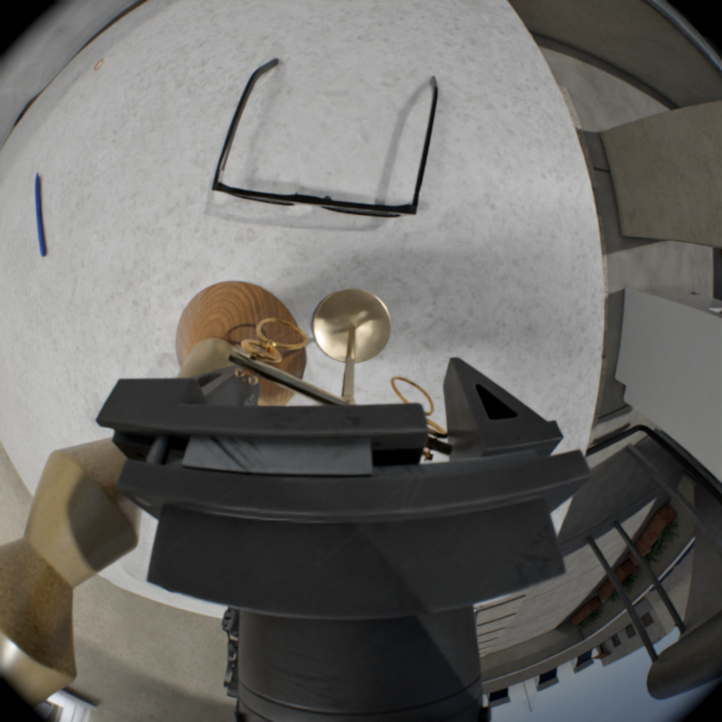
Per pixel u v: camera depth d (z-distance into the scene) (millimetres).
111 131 137
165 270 199
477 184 183
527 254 202
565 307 218
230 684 203
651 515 1713
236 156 170
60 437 265
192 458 52
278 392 224
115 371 229
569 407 255
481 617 1958
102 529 53
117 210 173
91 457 64
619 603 1991
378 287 212
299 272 206
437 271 208
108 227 178
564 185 178
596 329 225
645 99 476
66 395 239
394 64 142
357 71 145
